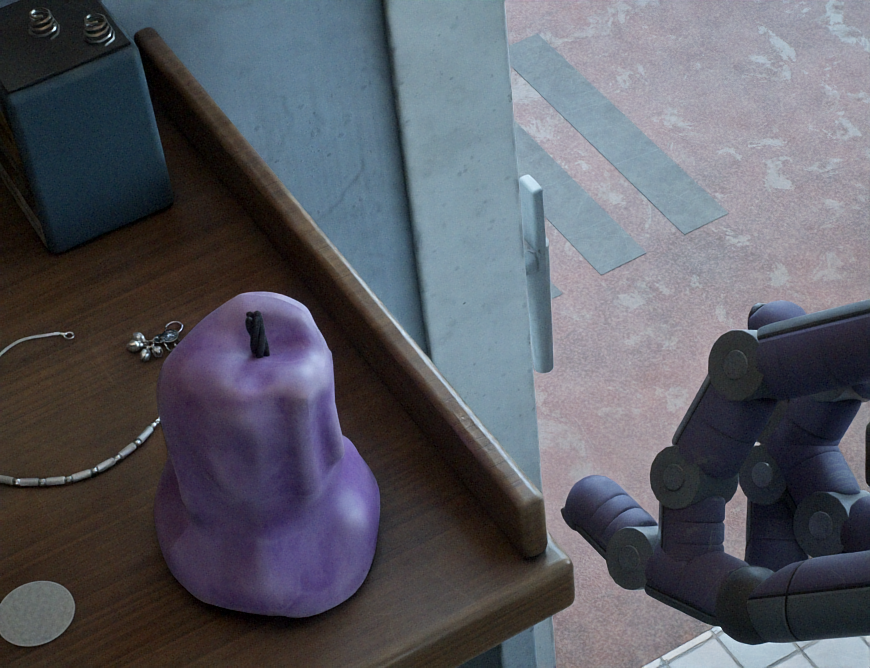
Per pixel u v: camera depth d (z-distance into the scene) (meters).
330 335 0.937
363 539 0.829
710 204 2.353
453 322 1.322
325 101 1.162
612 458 2.109
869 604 0.575
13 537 0.872
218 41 1.098
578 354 2.212
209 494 0.802
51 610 0.842
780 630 0.599
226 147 0.982
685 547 0.624
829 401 0.640
